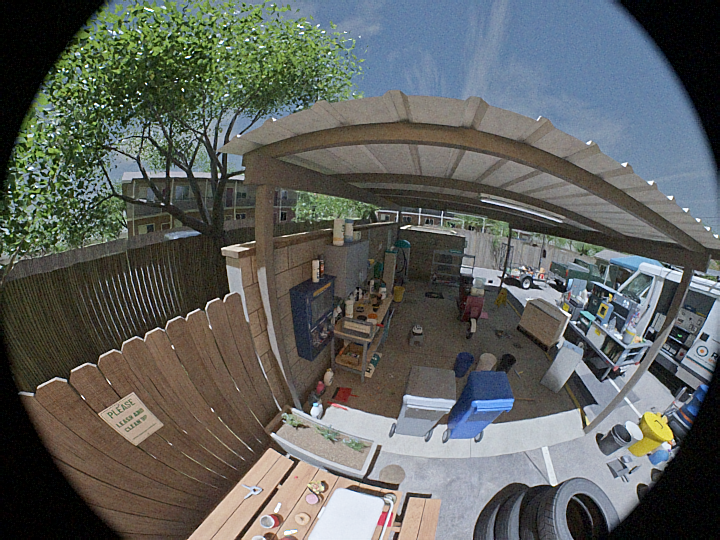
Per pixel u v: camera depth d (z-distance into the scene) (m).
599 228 0.957
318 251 1.960
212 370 0.770
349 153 1.259
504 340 3.120
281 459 0.811
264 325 1.282
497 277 7.826
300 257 1.672
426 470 0.945
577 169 0.397
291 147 0.888
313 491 0.447
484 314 4.317
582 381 1.148
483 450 0.995
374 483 0.850
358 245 2.299
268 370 1.309
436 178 1.717
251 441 0.920
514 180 1.159
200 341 0.723
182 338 0.604
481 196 1.608
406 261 5.560
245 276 1.082
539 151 0.482
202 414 0.584
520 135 0.466
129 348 0.280
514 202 1.456
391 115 0.641
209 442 0.531
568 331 2.708
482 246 9.278
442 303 5.127
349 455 0.969
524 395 1.575
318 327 1.775
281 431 1.109
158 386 0.373
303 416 1.319
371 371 2.545
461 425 1.203
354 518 0.234
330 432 1.136
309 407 1.841
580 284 2.627
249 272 1.114
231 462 0.613
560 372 1.361
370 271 4.028
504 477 0.540
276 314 1.244
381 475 0.940
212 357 0.791
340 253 2.010
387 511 0.347
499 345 2.989
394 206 5.092
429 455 1.137
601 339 1.207
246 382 1.045
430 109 0.529
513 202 1.461
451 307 4.869
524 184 1.095
